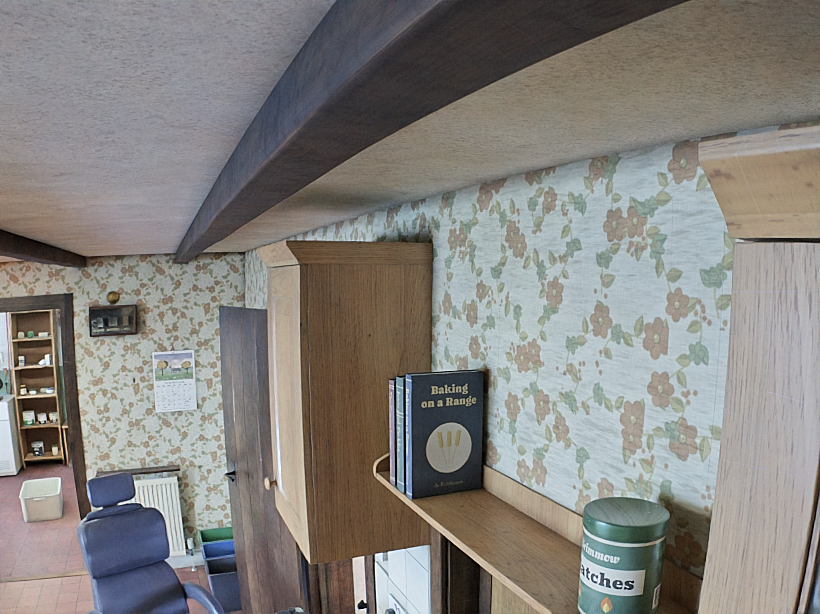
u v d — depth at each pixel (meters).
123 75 0.460
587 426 0.979
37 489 5.185
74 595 3.662
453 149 0.884
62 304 3.610
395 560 1.779
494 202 1.177
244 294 4.255
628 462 0.899
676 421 0.810
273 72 0.507
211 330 4.180
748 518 0.345
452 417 1.218
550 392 1.061
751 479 0.342
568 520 1.027
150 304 3.934
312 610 2.935
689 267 0.769
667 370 0.819
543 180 1.032
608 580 0.742
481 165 1.013
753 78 0.484
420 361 1.464
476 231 1.246
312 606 2.932
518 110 0.660
